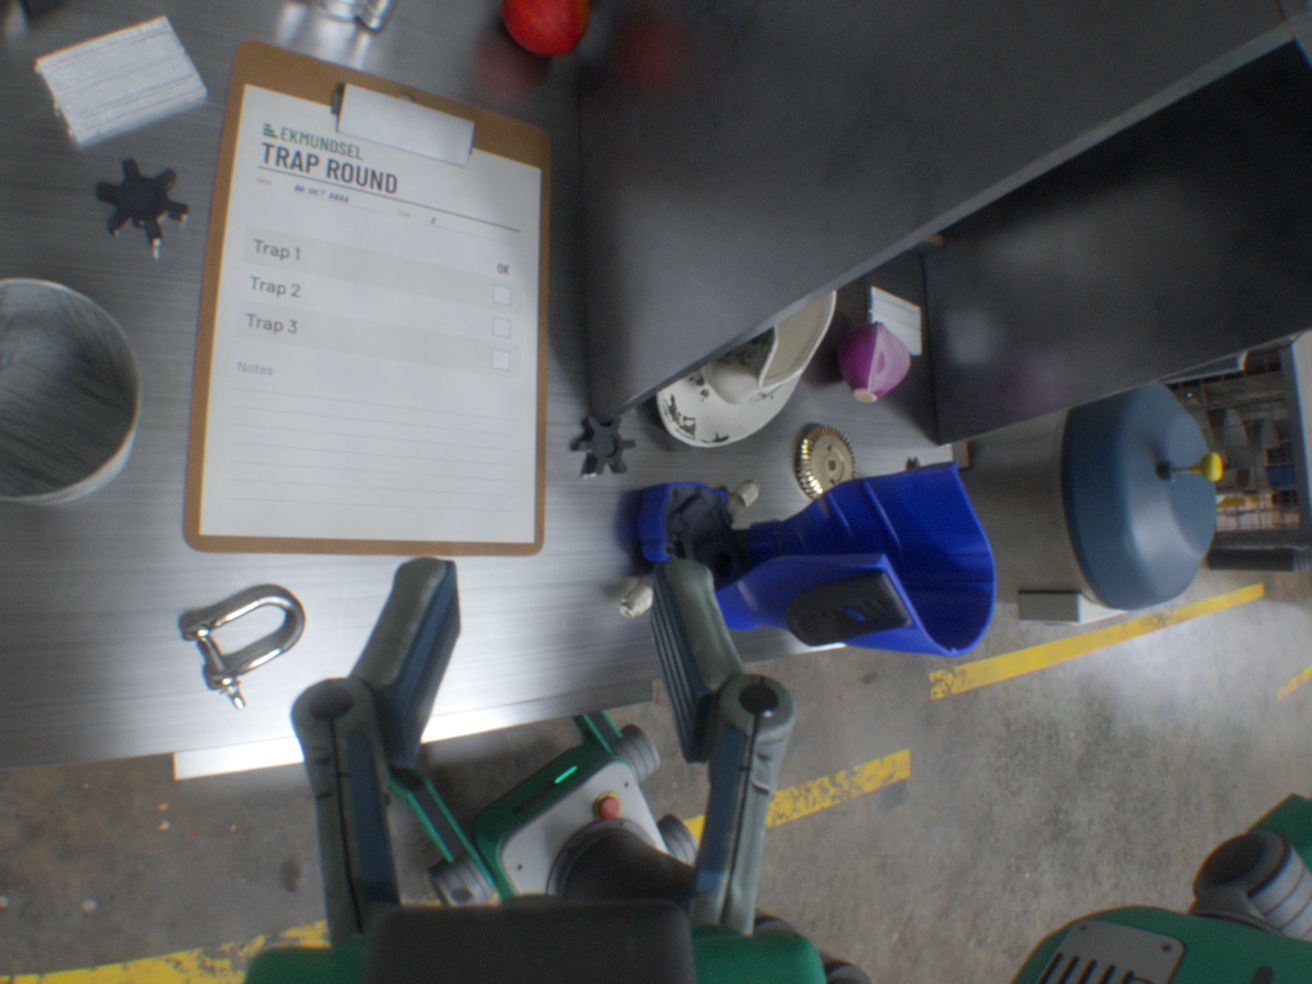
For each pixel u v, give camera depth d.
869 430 0.773
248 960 1.129
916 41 0.334
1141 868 3.025
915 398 0.825
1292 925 0.573
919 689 2.195
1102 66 0.265
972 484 1.329
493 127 0.546
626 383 0.535
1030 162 0.291
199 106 0.430
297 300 0.455
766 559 0.598
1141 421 1.156
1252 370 2.202
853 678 2.030
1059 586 1.272
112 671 0.381
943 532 0.473
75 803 1.015
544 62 0.581
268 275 0.445
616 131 0.550
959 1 0.314
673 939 0.071
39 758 0.355
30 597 0.361
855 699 2.028
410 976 0.065
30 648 0.358
